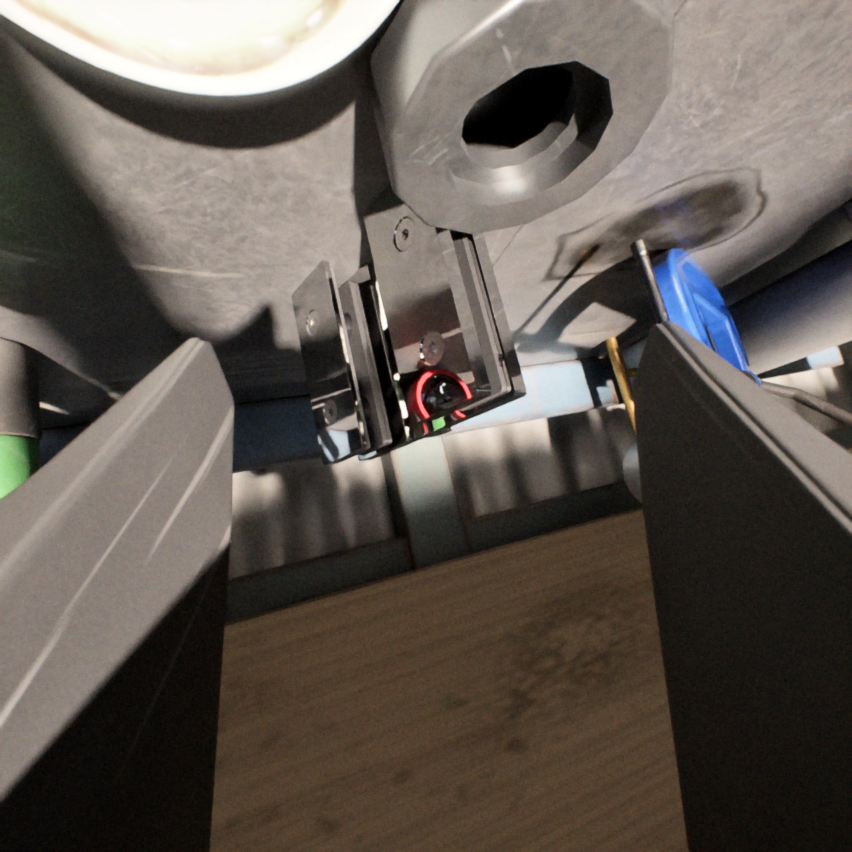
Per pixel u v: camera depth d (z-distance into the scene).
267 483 0.471
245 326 0.266
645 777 0.412
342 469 0.496
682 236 0.280
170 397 0.054
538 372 0.498
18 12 0.083
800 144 0.217
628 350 0.492
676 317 0.246
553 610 0.424
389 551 0.433
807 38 0.158
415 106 0.103
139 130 0.135
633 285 0.341
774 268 0.376
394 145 0.113
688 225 0.268
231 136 0.144
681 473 0.057
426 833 0.350
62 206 0.155
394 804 0.349
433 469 0.458
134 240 0.178
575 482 0.577
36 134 0.129
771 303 0.353
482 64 0.097
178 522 0.055
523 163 0.140
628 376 0.458
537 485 0.559
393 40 0.105
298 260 0.215
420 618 0.387
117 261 0.188
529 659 0.406
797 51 0.162
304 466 0.469
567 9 0.089
